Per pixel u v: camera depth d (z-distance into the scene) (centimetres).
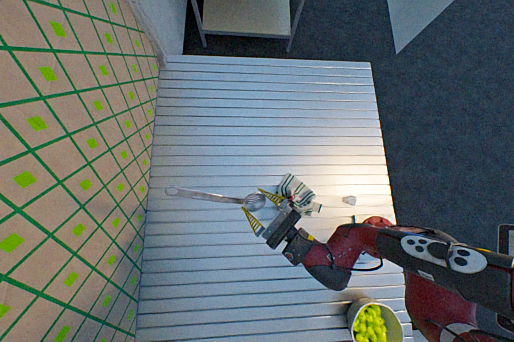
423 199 180.2
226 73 91.0
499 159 195.0
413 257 31.9
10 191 31.8
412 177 183.7
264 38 202.1
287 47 193.0
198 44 194.6
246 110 88.0
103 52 53.2
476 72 214.9
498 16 234.7
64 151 41.4
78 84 45.0
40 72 36.6
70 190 42.7
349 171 86.0
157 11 123.0
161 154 81.0
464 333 33.9
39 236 36.2
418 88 204.6
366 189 85.0
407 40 197.0
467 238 176.0
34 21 35.6
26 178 34.1
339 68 97.1
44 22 37.4
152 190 77.9
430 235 49.5
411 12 192.6
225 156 83.1
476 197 184.7
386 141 189.2
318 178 84.3
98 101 51.2
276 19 179.9
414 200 179.3
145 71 76.0
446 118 199.9
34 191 35.4
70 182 42.8
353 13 218.1
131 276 65.5
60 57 40.6
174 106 86.3
